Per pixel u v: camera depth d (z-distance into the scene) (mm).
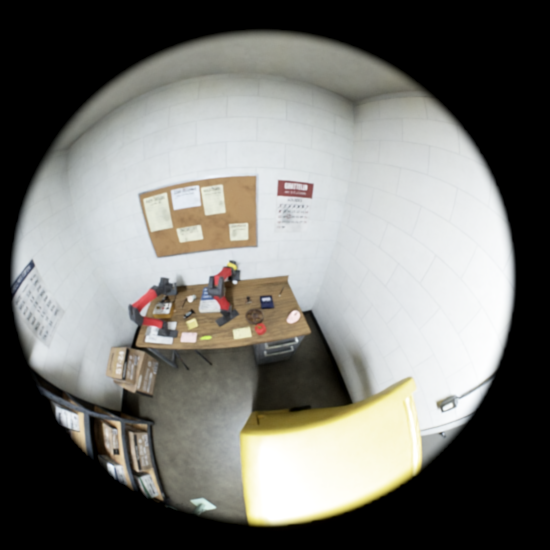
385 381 649
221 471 405
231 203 927
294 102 460
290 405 1096
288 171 848
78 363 359
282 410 1003
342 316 1313
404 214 535
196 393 1136
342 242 1224
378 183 651
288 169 838
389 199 612
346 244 1171
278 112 524
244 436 213
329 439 178
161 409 867
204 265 1234
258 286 1437
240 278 1407
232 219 1007
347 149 727
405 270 605
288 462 135
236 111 489
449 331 259
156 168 625
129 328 1385
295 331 1048
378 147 494
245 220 1031
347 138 656
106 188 529
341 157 780
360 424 191
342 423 210
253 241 1159
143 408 787
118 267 1000
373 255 874
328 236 1270
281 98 435
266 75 261
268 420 389
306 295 1779
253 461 142
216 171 769
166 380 1176
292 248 1293
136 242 924
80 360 402
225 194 876
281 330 1056
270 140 678
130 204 714
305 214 1092
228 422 922
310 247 1319
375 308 882
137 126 326
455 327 224
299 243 1270
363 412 221
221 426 874
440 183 211
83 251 676
